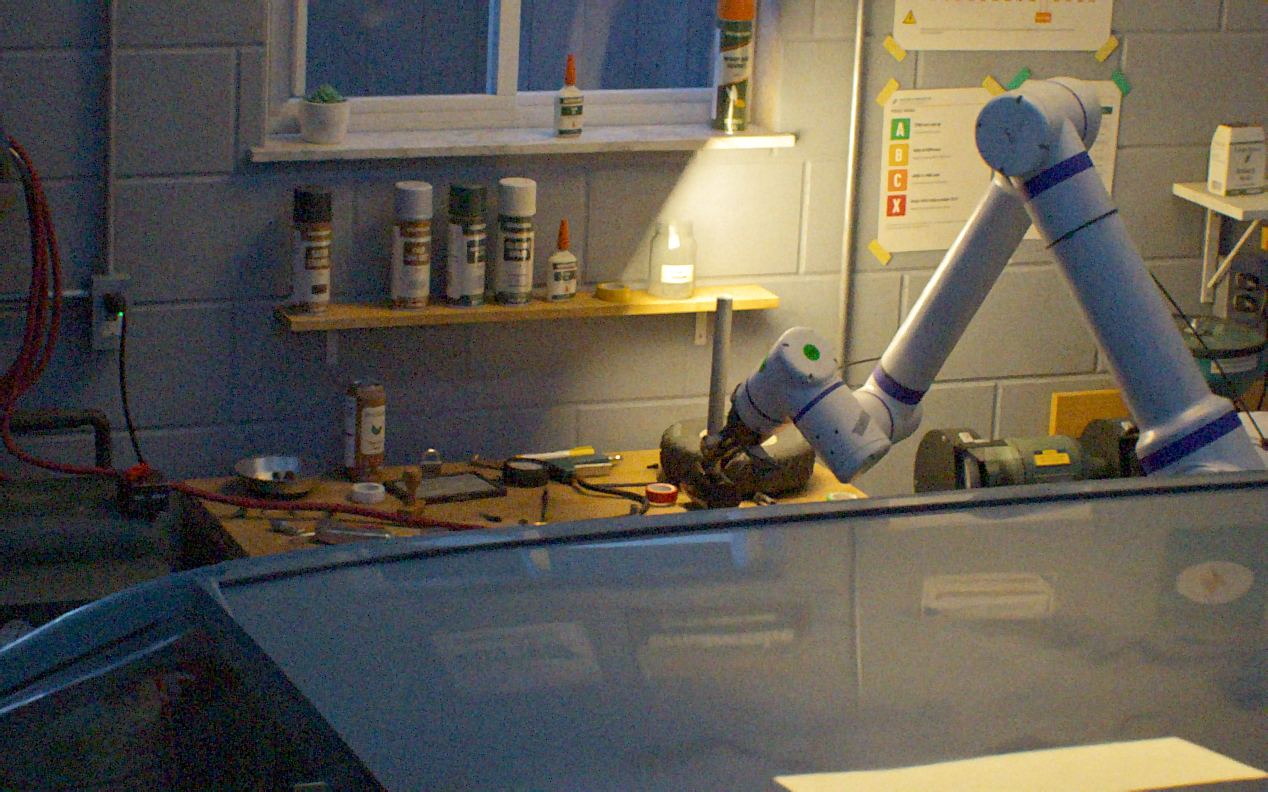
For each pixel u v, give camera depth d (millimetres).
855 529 3505
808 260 5791
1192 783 2819
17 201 5241
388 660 3120
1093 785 2808
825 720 2938
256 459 5430
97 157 5272
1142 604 3261
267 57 5441
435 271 5536
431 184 5496
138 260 5339
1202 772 2841
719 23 5652
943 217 5868
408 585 3323
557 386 5670
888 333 5886
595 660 3085
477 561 3389
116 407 5385
